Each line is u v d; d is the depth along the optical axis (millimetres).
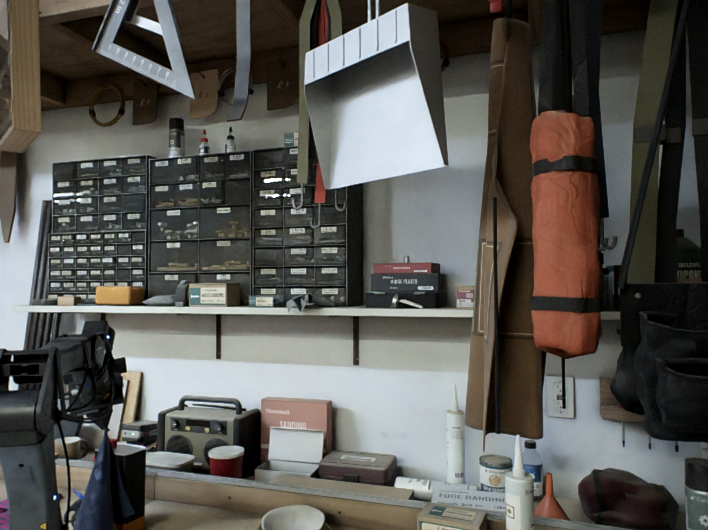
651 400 861
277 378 1837
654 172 1051
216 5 1546
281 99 1801
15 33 1261
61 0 1383
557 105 1064
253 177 1715
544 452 1564
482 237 1171
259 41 1769
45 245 2110
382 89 1095
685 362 828
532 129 947
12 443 787
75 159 2138
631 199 1061
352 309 1486
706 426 801
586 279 878
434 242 1682
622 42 1533
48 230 2120
